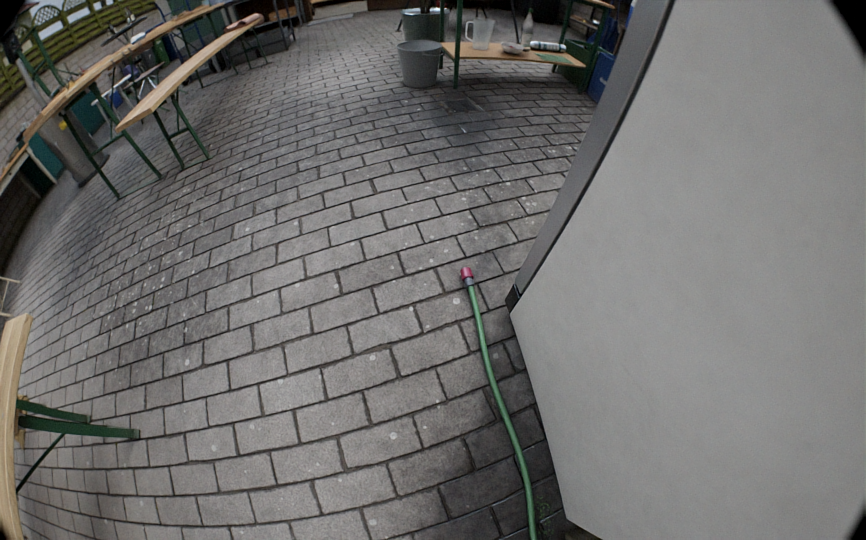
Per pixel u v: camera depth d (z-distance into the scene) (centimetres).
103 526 34.2
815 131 5.4
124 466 48.0
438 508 52.5
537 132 122.0
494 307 77.2
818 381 7.0
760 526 8.1
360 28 248.8
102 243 94.3
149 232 95.1
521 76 161.3
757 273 12.7
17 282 78.9
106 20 169.3
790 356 9.7
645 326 26.6
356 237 89.4
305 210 96.0
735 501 11.9
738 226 13.9
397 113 129.3
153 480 48.2
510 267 83.5
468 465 57.5
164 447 54.0
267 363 68.9
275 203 98.5
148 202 106.3
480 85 149.0
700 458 17.6
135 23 129.4
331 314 76.3
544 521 49.5
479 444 59.8
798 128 6.6
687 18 11.0
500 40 214.5
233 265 84.7
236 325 74.2
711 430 16.8
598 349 36.4
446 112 129.8
